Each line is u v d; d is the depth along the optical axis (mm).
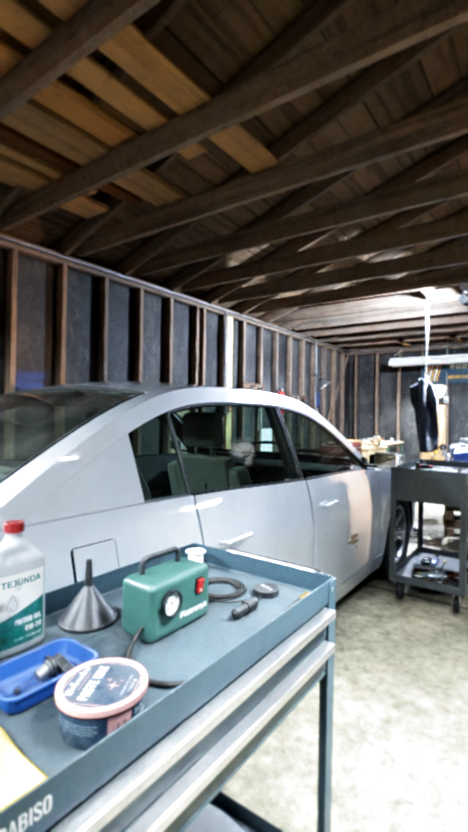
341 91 2787
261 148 2316
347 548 2518
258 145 2290
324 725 1044
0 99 1834
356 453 2883
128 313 4174
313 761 1566
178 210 2906
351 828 1309
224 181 3328
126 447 1394
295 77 1709
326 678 1043
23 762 523
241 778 1488
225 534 1597
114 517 1255
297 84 1704
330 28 2393
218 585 1097
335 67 1612
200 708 650
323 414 7560
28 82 1705
